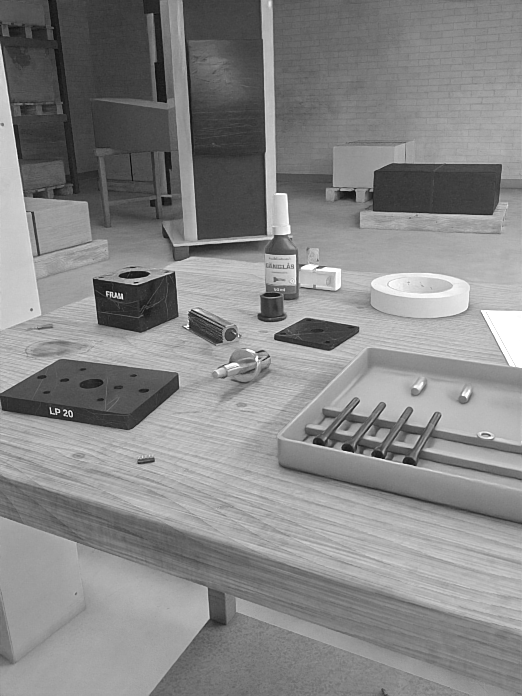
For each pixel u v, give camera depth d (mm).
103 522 444
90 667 1428
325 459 455
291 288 861
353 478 450
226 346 713
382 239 5519
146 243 5650
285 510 427
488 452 480
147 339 741
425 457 473
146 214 7090
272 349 700
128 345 725
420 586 358
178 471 476
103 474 475
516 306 814
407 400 565
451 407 550
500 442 480
